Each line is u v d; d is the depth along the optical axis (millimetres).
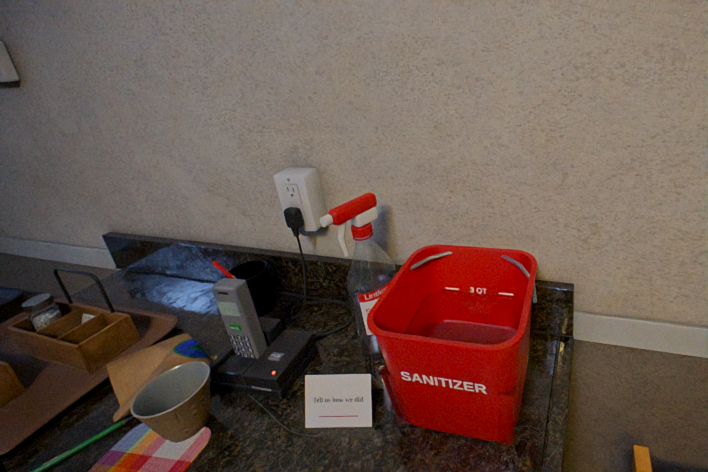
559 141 584
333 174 727
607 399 728
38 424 565
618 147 563
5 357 723
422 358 469
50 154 957
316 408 551
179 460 518
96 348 677
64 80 849
